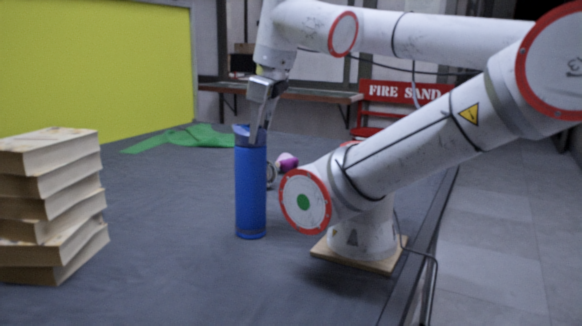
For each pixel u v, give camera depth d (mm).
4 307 664
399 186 609
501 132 485
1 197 689
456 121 502
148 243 880
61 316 646
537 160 4638
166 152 1576
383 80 2694
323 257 832
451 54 641
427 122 536
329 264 816
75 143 767
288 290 728
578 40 397
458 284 2206
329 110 2978
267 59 762
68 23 1470
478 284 2210
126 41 1707
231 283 744
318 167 679
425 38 659
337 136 3003
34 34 1370
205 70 3370
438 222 1084
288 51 762
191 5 1996
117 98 1710
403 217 1044
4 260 703
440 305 2025
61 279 734
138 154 1539
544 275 2313
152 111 1897
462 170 4200
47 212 694
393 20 697
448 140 519
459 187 3699
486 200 3407
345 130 2963
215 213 1039
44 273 718
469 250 2573
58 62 1459
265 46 757
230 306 680
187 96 2097
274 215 1036
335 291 728
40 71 1406
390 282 760
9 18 1294
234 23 6174
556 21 405
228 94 3331
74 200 769
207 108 3460
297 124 3123
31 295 696
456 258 2473
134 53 1754
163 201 1107
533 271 2352
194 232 935
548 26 411
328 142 1795
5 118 1328
